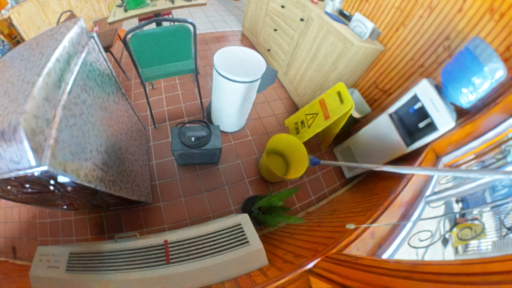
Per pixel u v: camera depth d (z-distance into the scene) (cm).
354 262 21.2
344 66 88.8
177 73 99.0
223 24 222.3
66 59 35.7
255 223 86.6
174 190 107.8
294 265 36.1
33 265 32.9
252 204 91.9
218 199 106.6
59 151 30.0
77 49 41.3
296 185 112.6
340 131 126.5
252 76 79.7
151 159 117.3
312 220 73.9
